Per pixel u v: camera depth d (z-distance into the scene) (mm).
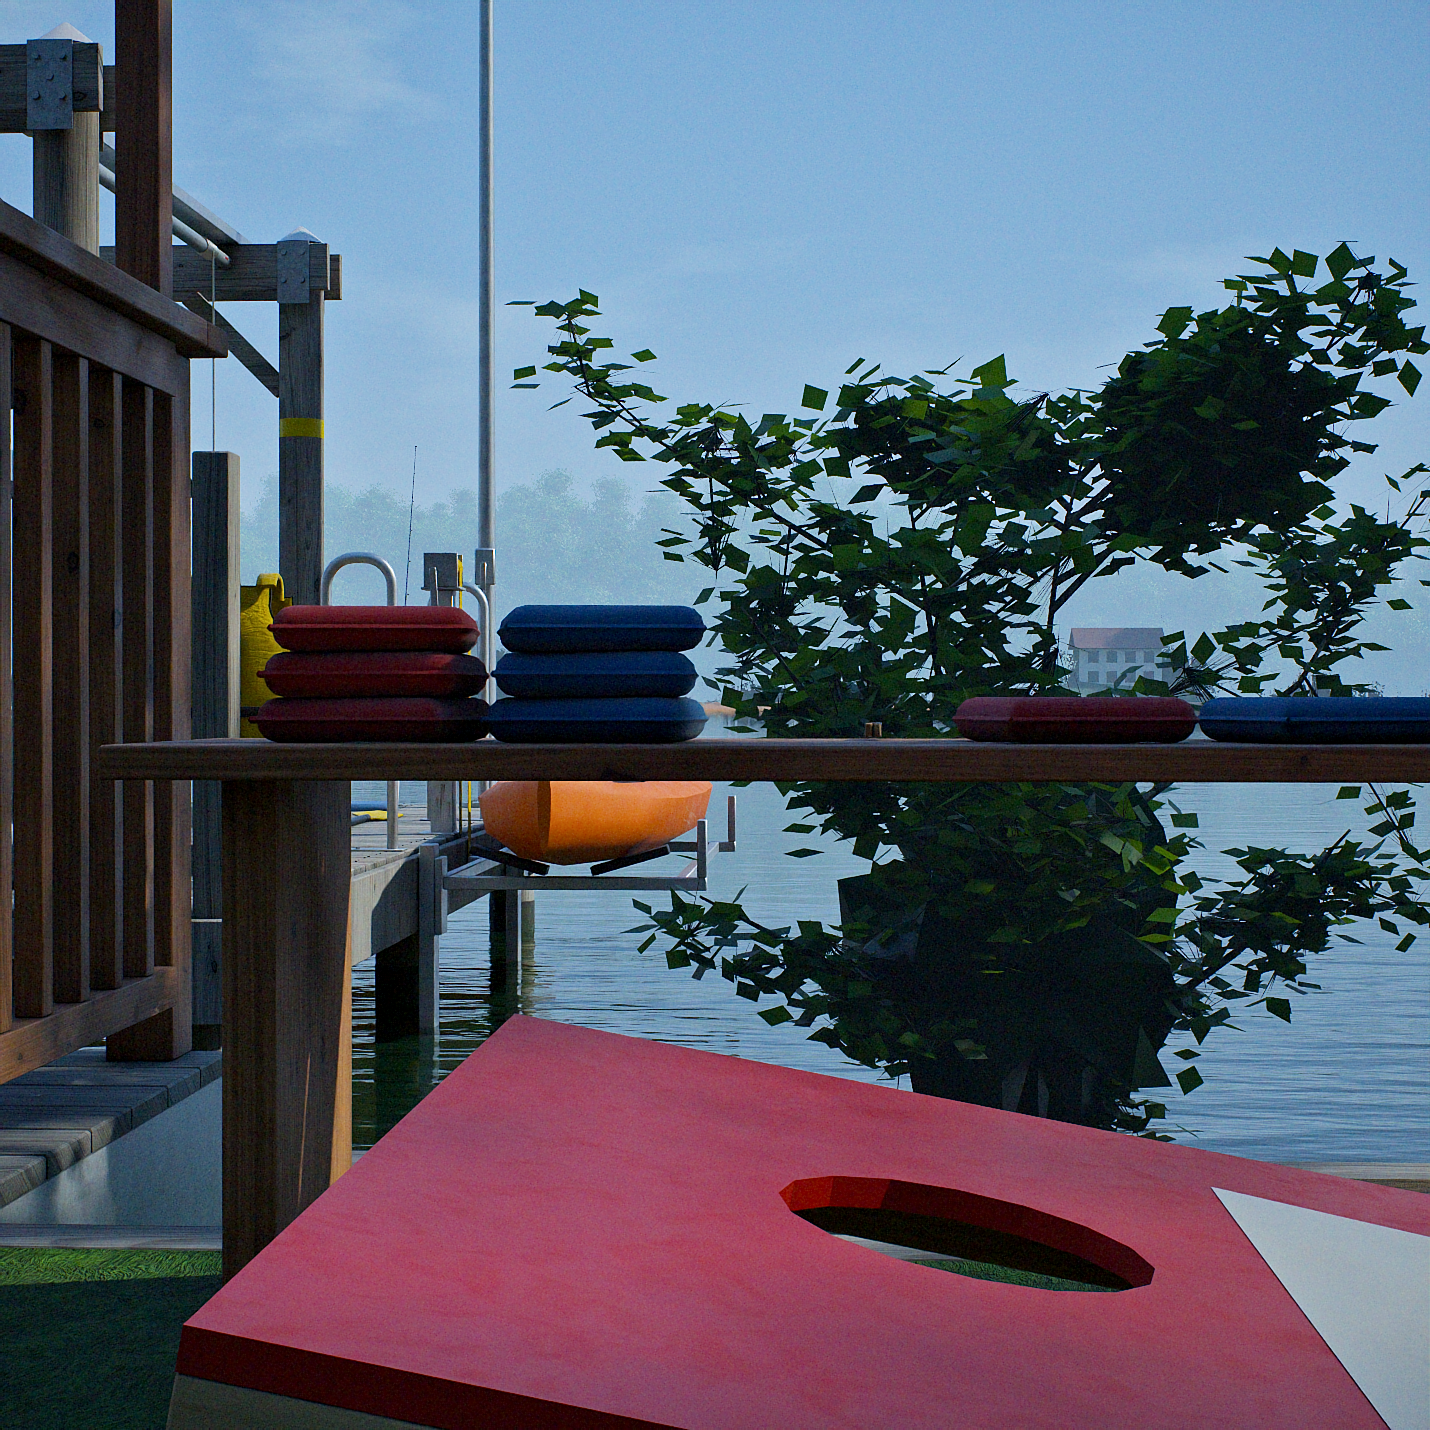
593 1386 626
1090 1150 1136
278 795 1637
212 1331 612
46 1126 2513
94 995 2628
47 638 2454
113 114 7066
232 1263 1633
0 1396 1541
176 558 2978
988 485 2858
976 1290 812
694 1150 959
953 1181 996
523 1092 1013
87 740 2583
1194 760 1561
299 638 1670
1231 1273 917
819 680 2623
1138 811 2578
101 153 8215
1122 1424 683
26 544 2437
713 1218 845
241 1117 1632
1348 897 2920
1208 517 2843
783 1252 814
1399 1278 967
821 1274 793
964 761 1570
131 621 2797
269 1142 1631
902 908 2888
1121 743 1670
